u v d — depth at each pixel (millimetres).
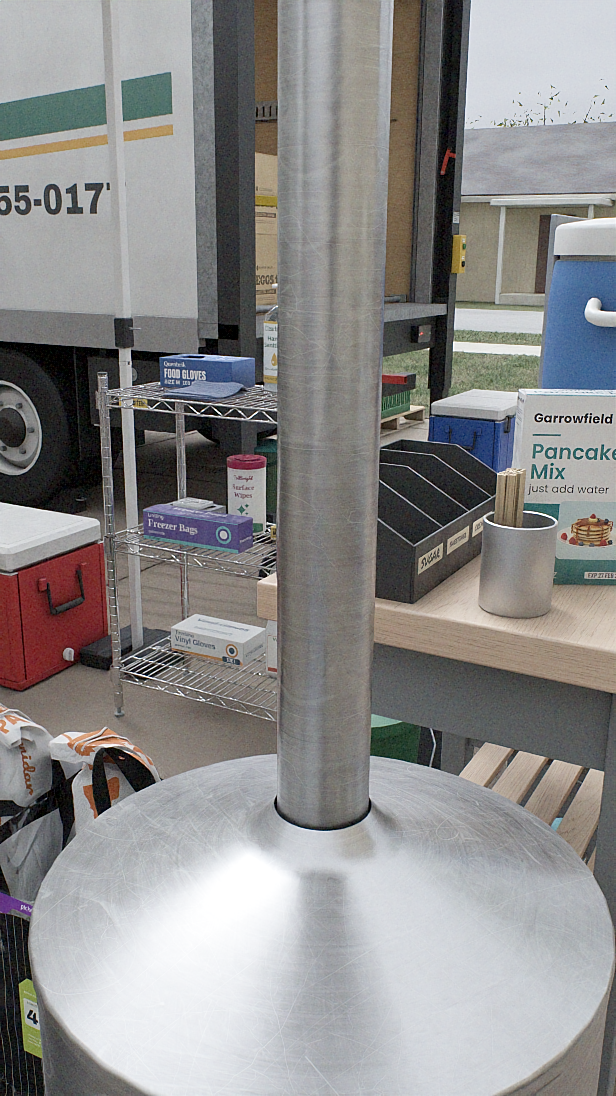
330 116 523
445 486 1260
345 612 607
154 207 4024
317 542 592
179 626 2772
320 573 597
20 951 1048
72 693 2851
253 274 3993
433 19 5513
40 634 2876
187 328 4085
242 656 2671
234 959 589
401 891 632
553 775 1524
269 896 624
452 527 1112
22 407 4784
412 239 5937
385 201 556
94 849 725
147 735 2608
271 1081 527
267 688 2898
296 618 612
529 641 963
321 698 621
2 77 4235
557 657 953
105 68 2599
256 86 6226
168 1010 567
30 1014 1067
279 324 576
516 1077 539
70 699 2813
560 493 1076
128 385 2838
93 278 4266
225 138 3788
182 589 2896
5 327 4579
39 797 1276
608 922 666
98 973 600
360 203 539
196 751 2527
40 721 2679
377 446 595
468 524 1161
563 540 1092
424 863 660
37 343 4508
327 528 589
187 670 2661
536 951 617
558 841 754
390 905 621
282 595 619
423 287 5931
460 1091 527
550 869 705
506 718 1070
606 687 936
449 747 1705
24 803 1306
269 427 4614
